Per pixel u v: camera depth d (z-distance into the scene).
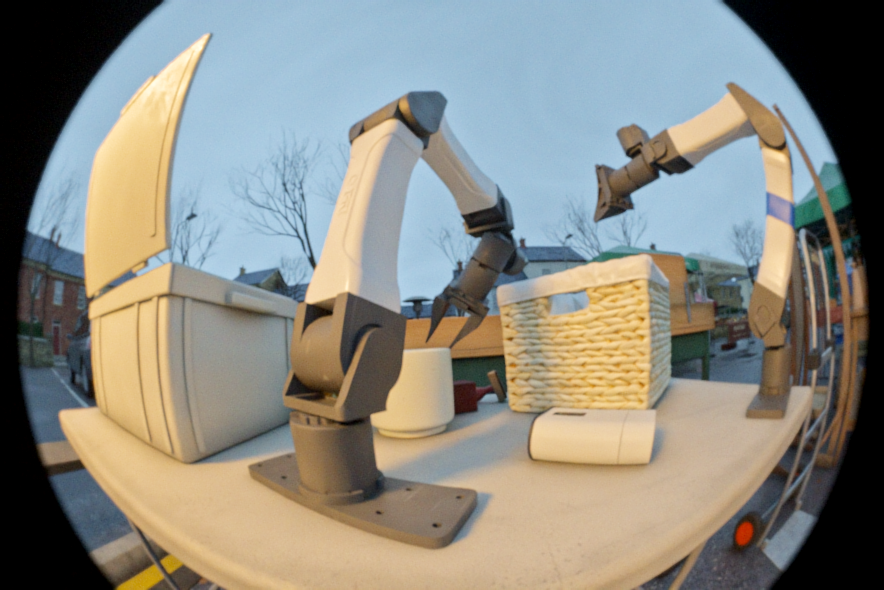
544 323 0.424
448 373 0.393
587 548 0.105
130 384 0.184
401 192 0.261
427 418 0.359
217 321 0.274
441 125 0.327
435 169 0.395
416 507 0.167
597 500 0.154
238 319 0.319
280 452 0.282
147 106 0.108
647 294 0.302
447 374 0.390
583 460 0.215
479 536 0.140
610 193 0.460
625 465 0.195
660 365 0.347
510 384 0.479
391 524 0.144
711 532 0.076
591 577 0.080
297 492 0.174
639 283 0.306
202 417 0.223
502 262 0.482
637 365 0.314
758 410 0.147
